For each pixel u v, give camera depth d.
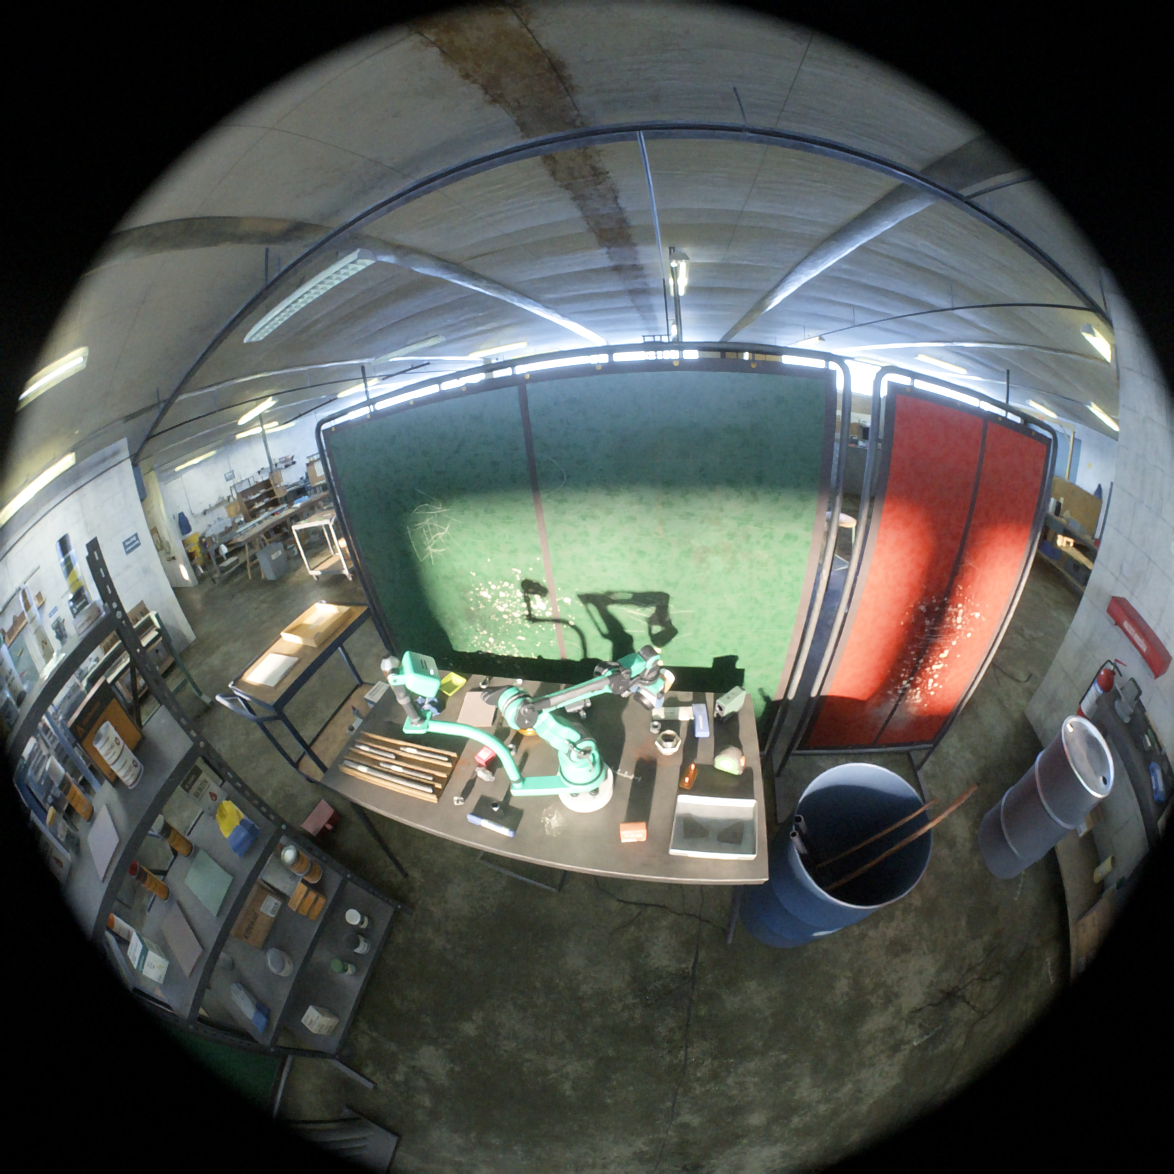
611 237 2.250
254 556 6.158
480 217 1.582
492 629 1.405
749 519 0.996
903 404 0.703
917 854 0.640
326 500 10.115
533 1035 0.703
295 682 1.260
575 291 3.969
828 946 0.850
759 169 0.988
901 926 0.785
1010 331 1.600
